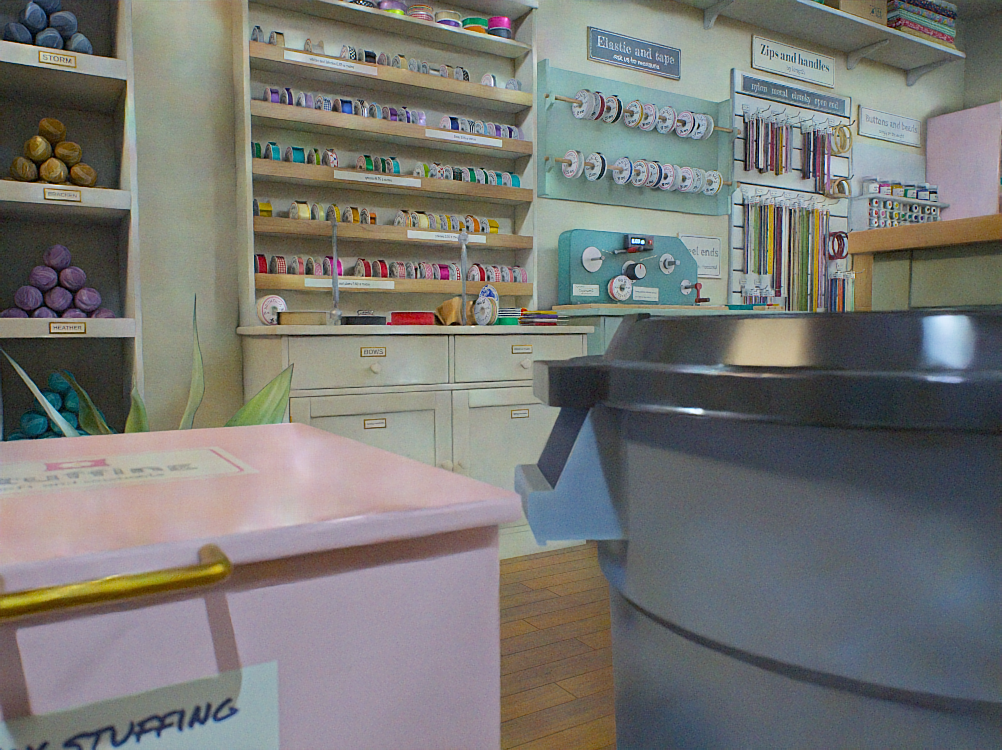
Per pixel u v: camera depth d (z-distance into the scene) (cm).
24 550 35.2
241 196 232.3
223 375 239.2
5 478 52.6
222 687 39.5
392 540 43.1
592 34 304.4
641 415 56.1
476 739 47.7
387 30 259.4
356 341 214.7
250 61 231.3
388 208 263.6
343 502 44.8
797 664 47.2
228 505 44.2
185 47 228.9
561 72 297.9
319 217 240.7
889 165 410.4
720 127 332.7
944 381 39.8
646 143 322.0
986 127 401.8
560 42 298.4
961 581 42.5
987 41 434.2
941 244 126.7
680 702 55.6
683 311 276.5
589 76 305.0
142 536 37.5
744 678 50.7
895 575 43.8
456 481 51.0
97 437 73.6
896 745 45.4
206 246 234.7
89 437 73.7
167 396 231.1
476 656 47.4
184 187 230.7
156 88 225.4
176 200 229.7
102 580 32.1
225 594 39.4
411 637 45.0
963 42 443.3
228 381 240.1
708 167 341.2
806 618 46.6
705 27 335.9
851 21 349.9
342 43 252.4
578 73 302.1
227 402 240.2
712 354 51.2
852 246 140.3
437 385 228.6
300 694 41.7
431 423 228.8
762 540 48.1
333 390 212.0
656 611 55.7
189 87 230.0
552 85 296.0
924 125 427.3
